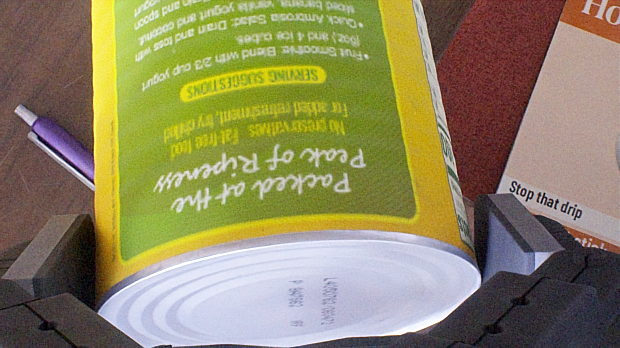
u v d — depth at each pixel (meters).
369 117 0.156
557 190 0.683
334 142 0.151
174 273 0.149
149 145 0.158
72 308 0.112
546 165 0.684
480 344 0.098
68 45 0.389
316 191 0.146
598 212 0.683
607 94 0.694
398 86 0.165
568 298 0.109
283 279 0.159
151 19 0.168
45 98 0.386
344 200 0.146
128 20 0.173
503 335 0.100
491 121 0.691
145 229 0.152
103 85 0.177
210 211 0.146
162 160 0.155
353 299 0.174
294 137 0.150
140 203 0.155
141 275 0.148
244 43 0.159
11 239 0.378
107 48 0.178
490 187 0.685
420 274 0.167
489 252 0.166
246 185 0.146
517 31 0.697
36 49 0.388
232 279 0.157
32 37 0.389
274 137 0.150
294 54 0.158
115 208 0.161
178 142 0.154
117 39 0.174
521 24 0.698
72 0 0.392
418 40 0.179
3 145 0.382
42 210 0.380
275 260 0.150
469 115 0.691
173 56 0.162
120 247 0.156
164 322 0.174
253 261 0.149
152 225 0.151
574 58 0.696
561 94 0.692
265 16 0.161
